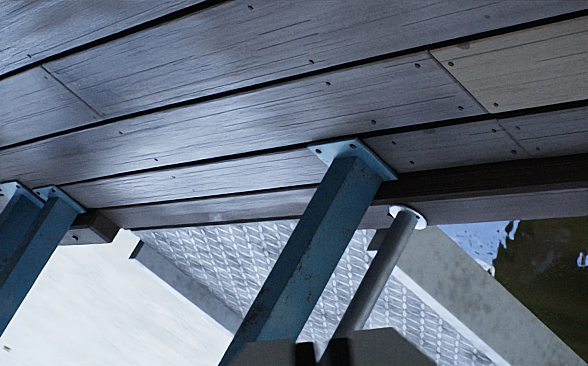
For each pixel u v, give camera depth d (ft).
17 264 10.111
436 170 6.860
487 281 8.194
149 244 10.347
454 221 6.825
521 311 8.356
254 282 9.866
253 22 6.407
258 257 9.330
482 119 6.156
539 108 5.837
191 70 7.224
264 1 6.176
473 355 8.916
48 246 10.282
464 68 5.806
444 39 5.691
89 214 10.361
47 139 9.418
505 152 6.290
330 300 9.371
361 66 6.264
